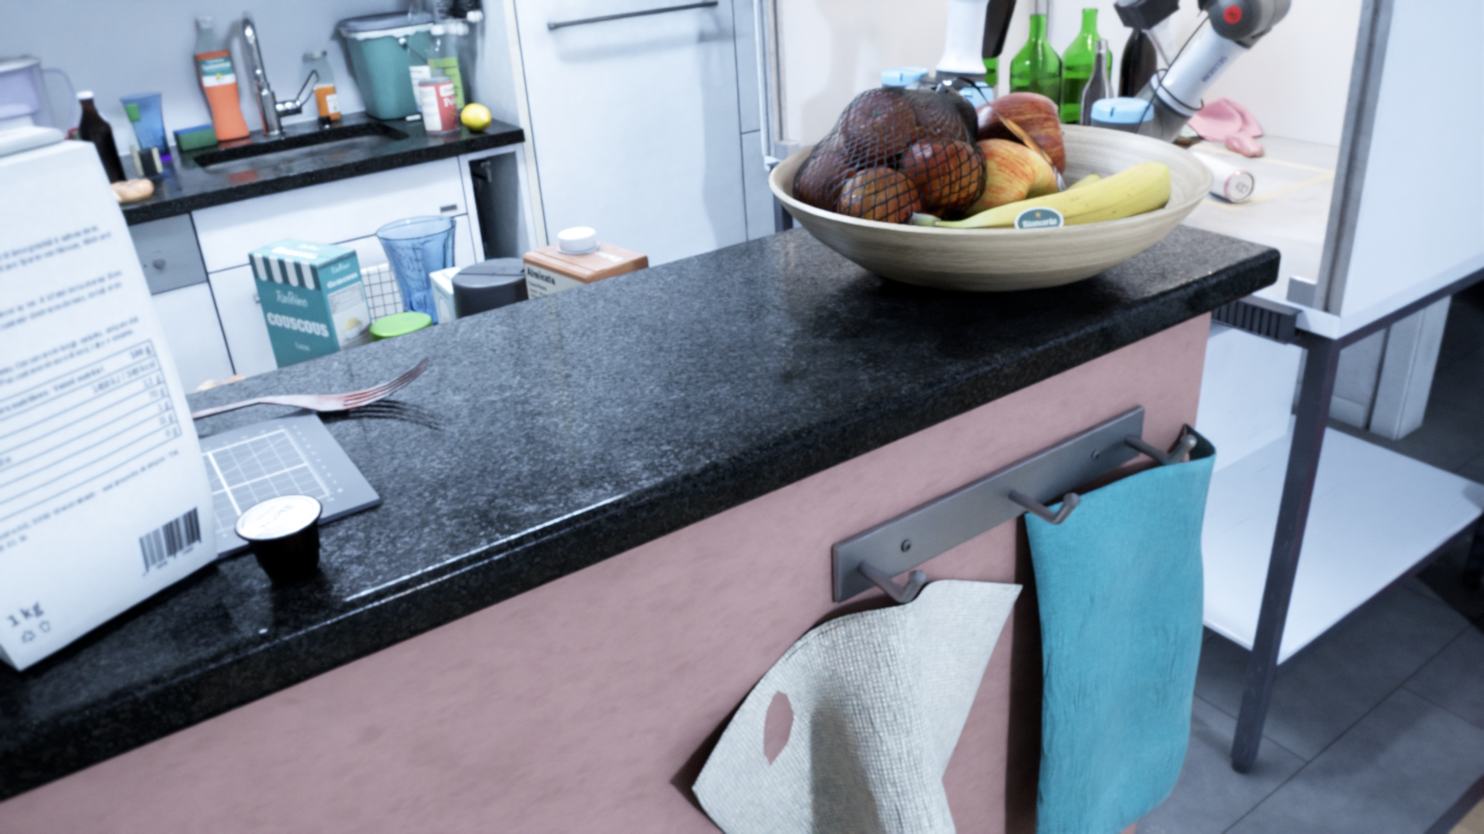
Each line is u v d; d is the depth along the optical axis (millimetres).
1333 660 1979
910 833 633
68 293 399
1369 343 2681
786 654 645
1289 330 1417
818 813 700
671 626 586
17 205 379
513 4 2275
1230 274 738
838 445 575
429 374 658
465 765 539
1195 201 643
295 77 2593
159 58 2413
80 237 399
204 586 465
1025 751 847
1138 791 883
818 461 571
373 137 2568
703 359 651
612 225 2575
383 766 511
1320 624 1725
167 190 2064
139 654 424
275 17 2522
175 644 429
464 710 527
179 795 456
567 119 2419
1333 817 1654
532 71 2335
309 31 2575
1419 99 1293
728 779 646
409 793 525
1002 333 658
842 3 2325
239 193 2065
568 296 767
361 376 662
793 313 709
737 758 646
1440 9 1253
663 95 2534
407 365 673
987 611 746
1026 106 775
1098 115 1632
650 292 763
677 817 641
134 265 419
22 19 2237
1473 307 3418
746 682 635
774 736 666
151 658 421
